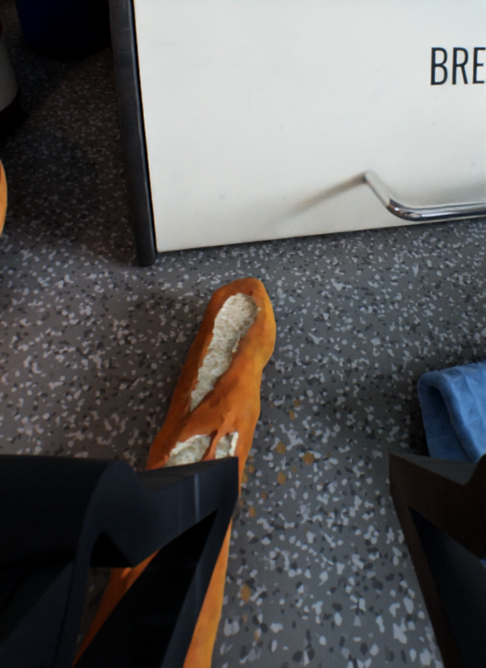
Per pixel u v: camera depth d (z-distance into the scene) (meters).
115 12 0.232
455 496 0.084
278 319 0.277
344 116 0.275
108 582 0.171
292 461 0.226
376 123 0.282
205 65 0.249
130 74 0.236
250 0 0.252
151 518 0.080
